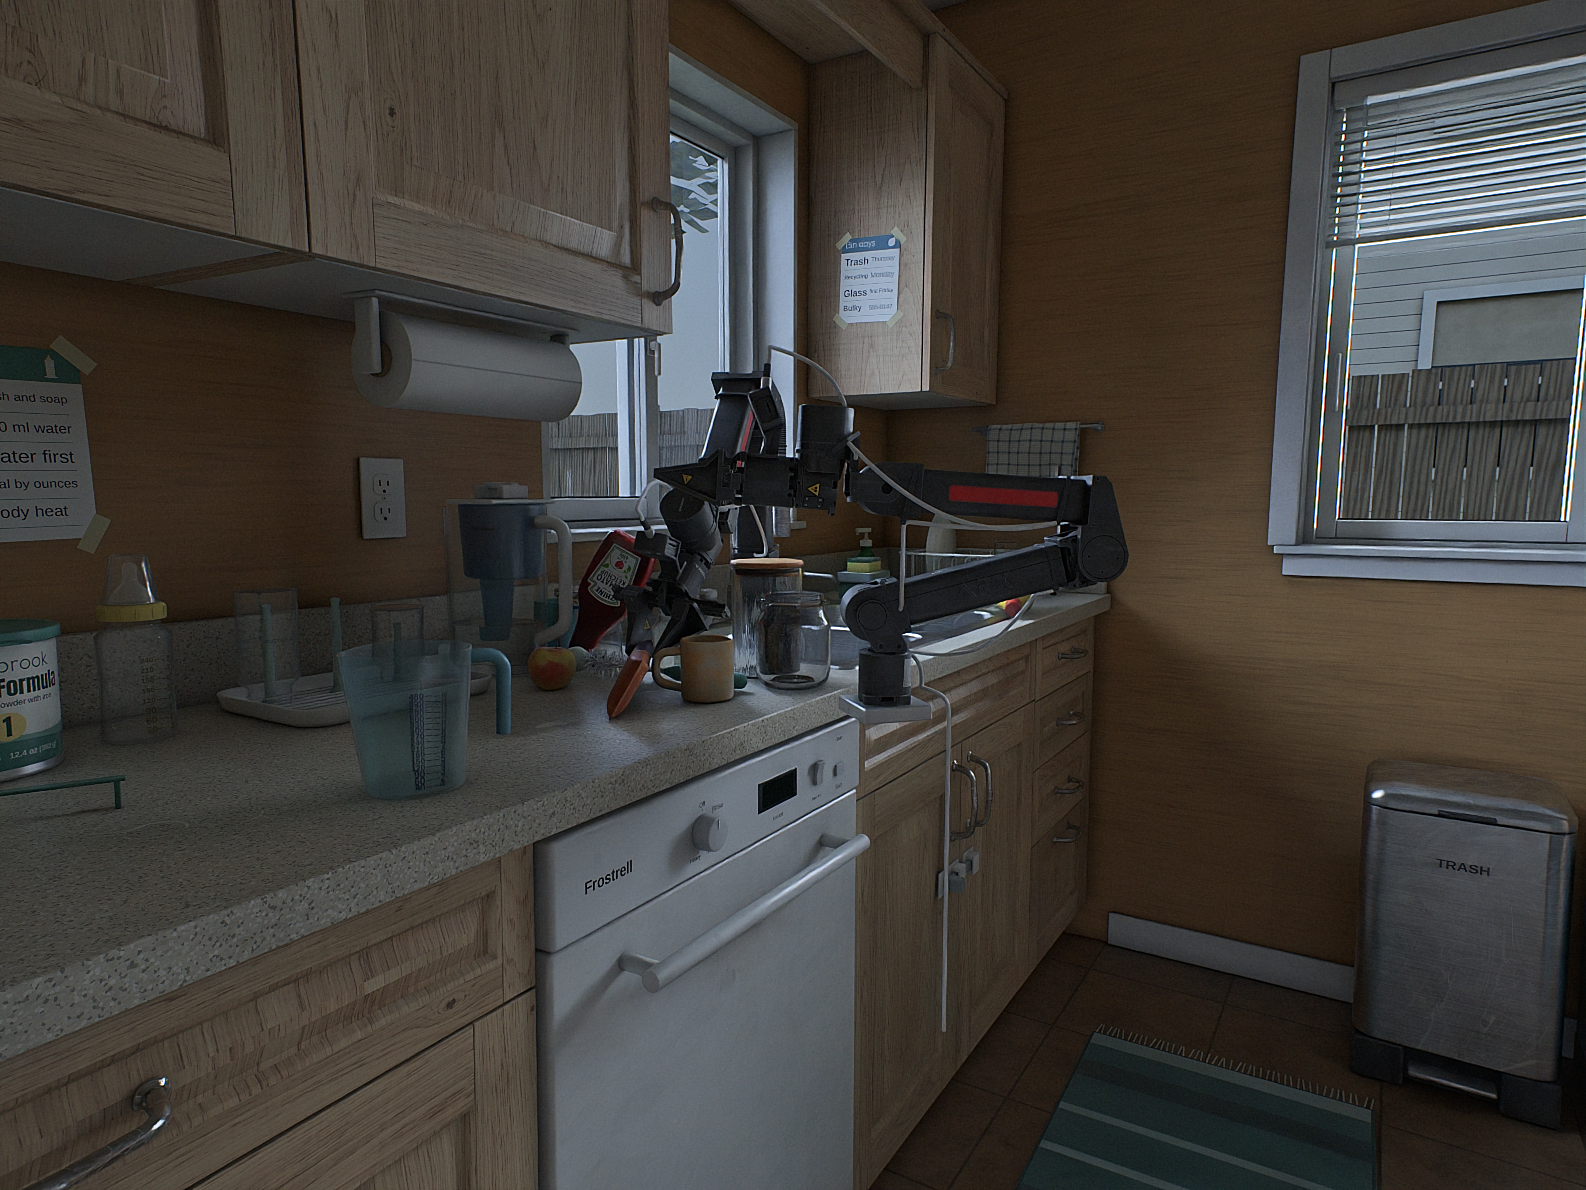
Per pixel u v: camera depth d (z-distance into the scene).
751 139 2.324
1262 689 2.355
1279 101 2.234
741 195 2.355
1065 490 1.102
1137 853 2.542
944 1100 1.931
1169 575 2.439
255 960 0.676
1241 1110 1.907
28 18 0.779
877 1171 1.568
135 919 0.608
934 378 2.269
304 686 1.260
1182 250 2.360
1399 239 2.160
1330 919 2.328
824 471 1.087
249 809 0.812
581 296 1.290
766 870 1.210
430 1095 0.809
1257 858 2.396
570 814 0.875
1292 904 2.366
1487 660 2.128
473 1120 0.851
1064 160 2.482
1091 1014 2.248
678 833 1.046
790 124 2.278
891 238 2.259
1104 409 2.483
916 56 2.156
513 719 1.125
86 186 0.814
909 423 2.759
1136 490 2.461
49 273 1.072
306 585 1.333
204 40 0.892
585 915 0.930
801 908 1.290
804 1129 1.331
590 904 0.935
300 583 1.325
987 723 1.890
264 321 1.266
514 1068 0.885
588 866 0.929
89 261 1.028
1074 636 2.405
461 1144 0.850
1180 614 2.434
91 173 0.816
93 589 1.121
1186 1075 2.014
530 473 1.660
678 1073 1.079
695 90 2.080
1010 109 2.540
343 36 0.993
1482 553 2.091
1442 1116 1.913
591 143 1.292
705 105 2.159
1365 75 2.151
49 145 0.792
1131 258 2.420
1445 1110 1.931
